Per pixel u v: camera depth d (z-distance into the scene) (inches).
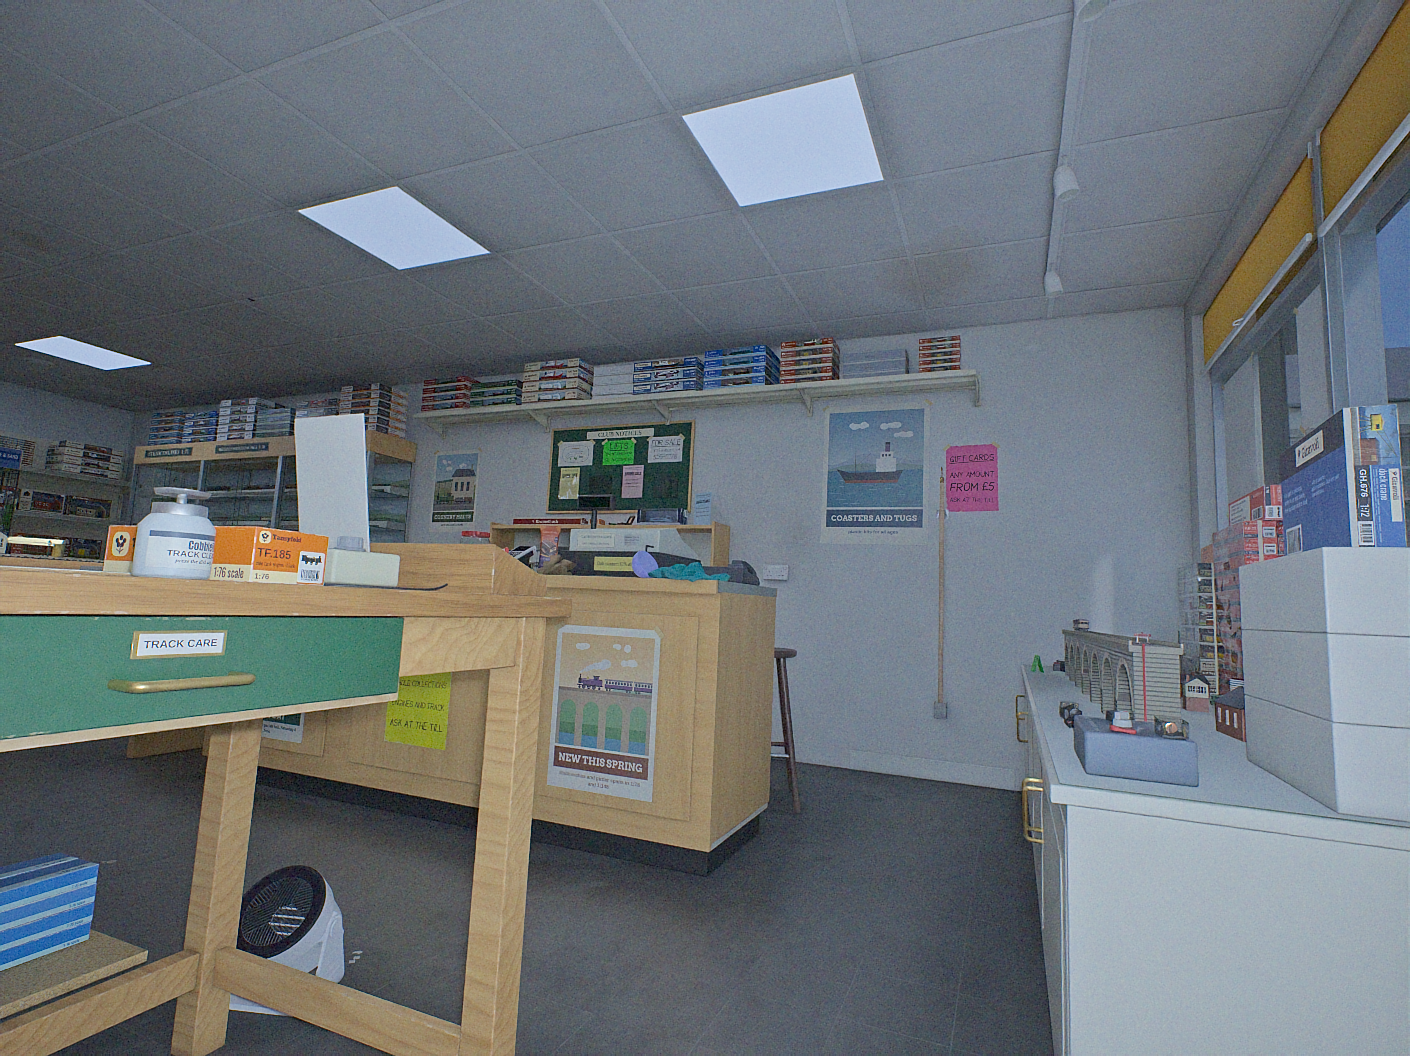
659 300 148.92
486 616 39.81
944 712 143.91
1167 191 103.53
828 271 132.79
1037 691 88.40
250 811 53.44
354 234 127.19
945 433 154.14
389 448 203.12
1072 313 145.94
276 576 31.12
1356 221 77.21
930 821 116.31
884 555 155.80
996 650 144.75
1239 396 118.69
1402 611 34.73
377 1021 44.84
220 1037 51.34
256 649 28.02
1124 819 37.02
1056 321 148.39
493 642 42.43
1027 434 147.74
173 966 48.92
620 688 93.57
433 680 105.62
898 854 99.57
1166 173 99.43
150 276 148.84
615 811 91.95
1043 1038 57.24
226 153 105.02
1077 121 89.85
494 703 44.57
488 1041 41.68
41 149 105.99
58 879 48.51
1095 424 143.08
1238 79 81.92
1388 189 71.44
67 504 243.97
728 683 92.67
